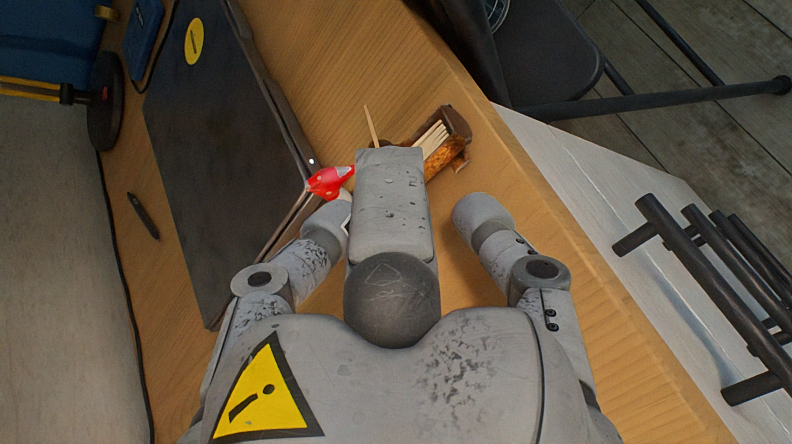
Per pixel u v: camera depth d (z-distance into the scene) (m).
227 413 0.078
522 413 0.077
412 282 0.092
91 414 0.563
